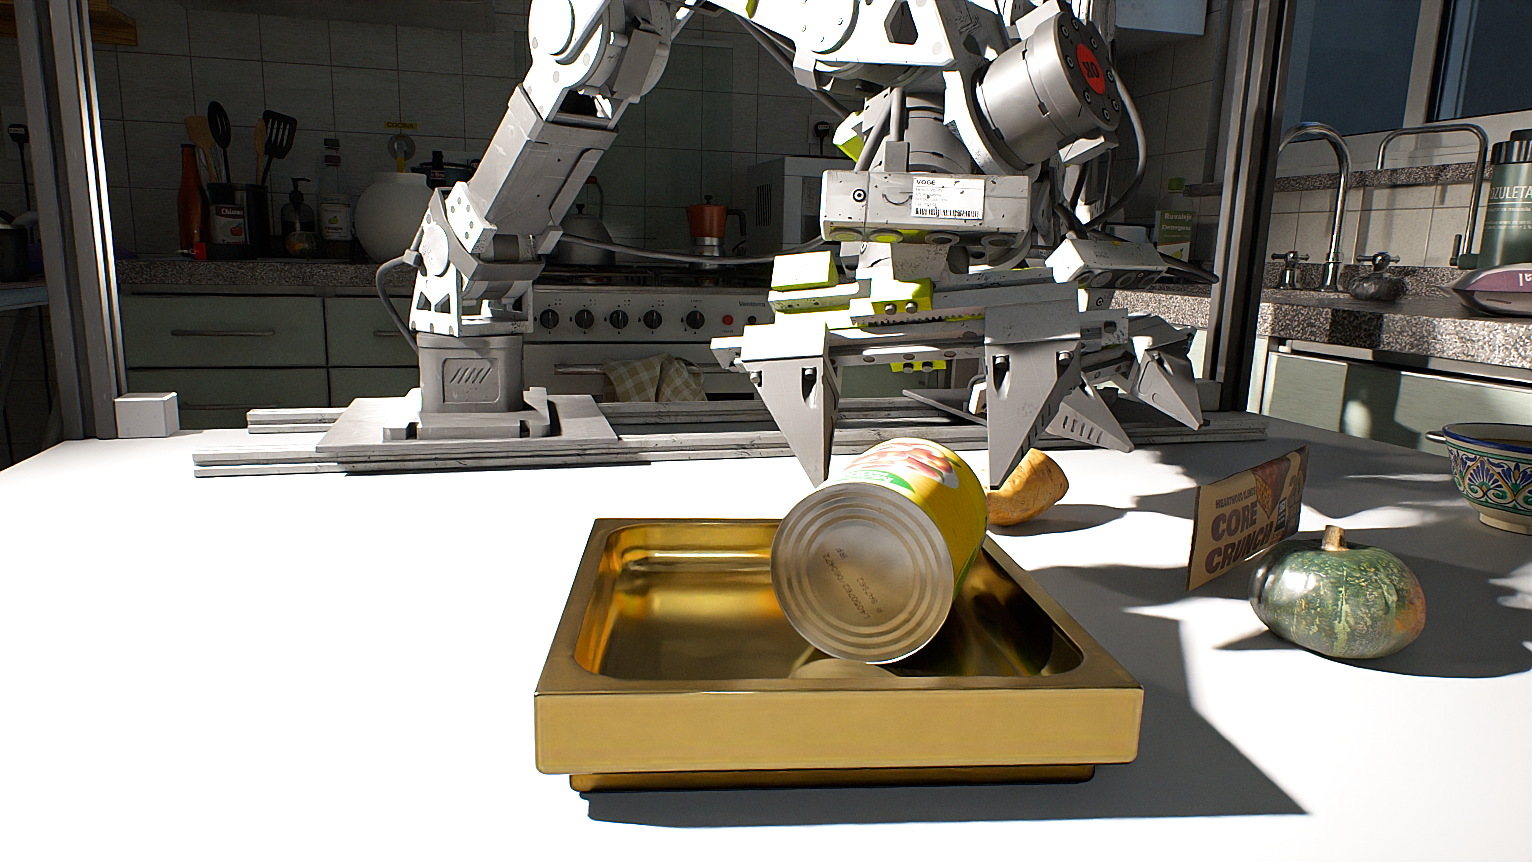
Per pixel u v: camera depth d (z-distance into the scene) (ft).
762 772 1.069
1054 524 2.179
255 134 7.040
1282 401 4.138
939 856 0.975
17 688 1.277
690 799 1.063
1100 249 2.159
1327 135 5.576
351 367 6.274
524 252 2.674
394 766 1.114
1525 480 2.114
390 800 1.046
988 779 1.093
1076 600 1.705
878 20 1.628
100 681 1.303
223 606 1.575
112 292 2.803
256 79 7.444
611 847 0.975
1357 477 2.734
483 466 2.568
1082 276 2.122
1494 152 4.509
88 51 2.682
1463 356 3.277
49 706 1.232
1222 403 3.829
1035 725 1.049
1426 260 5.541
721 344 1.644
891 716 1.034
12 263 5.623
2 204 7.181
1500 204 4.471
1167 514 2.289
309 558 1.819
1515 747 1.226
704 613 1.443
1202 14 7.151
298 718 1.218
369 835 0.984
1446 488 2.629
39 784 1.059
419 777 1.092
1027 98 1.510
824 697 1.023
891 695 1.029
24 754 1.118
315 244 6.225
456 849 0.966
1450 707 1.332
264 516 2.080
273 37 7.419
